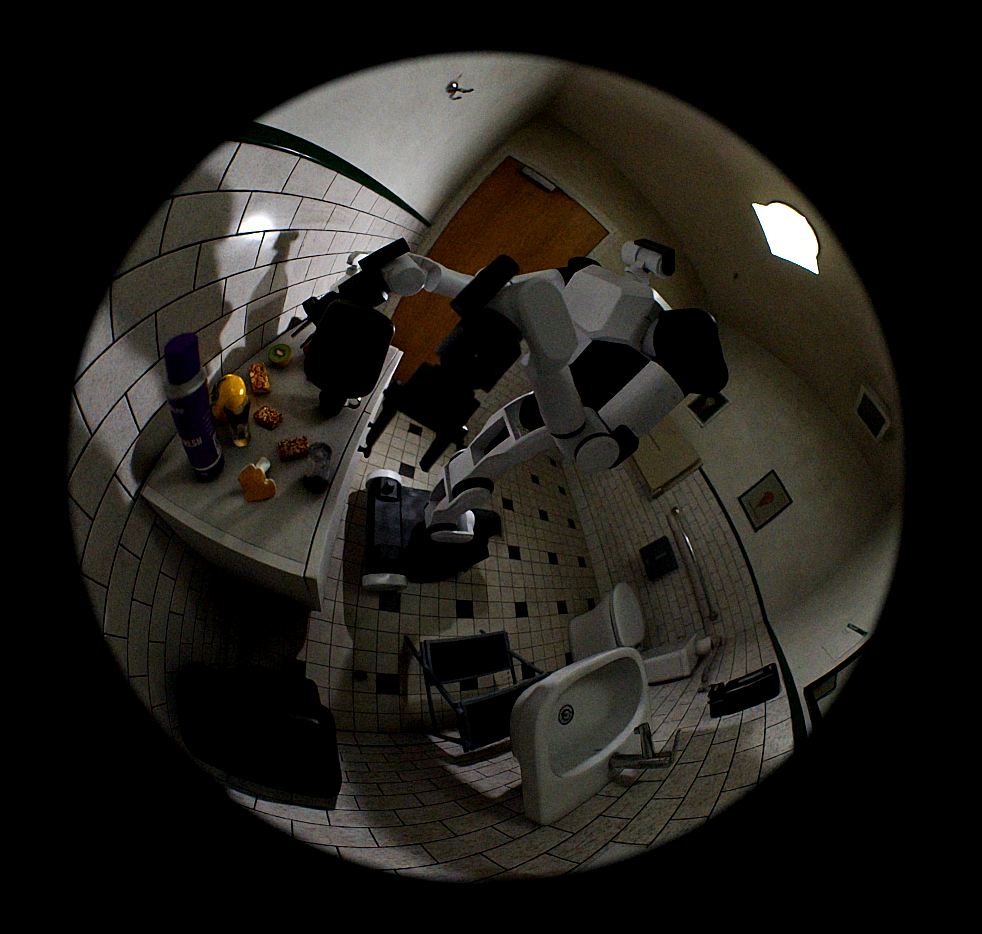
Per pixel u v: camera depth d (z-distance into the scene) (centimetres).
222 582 37.6
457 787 22.1
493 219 101.9
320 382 32.6
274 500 25.6
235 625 41.5
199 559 26.6
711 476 136.1
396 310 148.4
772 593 64.0
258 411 28.7
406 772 26.7
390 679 71.9
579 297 41.3
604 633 113.2
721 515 120.4
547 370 28.8
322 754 14.3
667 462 165.4
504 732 46.5
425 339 170.0
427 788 20.2
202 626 21.9
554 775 16.7
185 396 10.2
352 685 61.2
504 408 71.7
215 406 20.5
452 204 90.6
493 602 127.5
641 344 35.9
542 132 40.5
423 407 26.4
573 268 46.7
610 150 40.2
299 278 34.8
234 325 22.8
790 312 40.7
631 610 122.0
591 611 136.2
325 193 18.3
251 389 30.3
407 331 162.9
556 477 262.3
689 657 67.4
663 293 133.5
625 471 211.4
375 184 27.5
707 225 51.2
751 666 30.8
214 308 15.1
